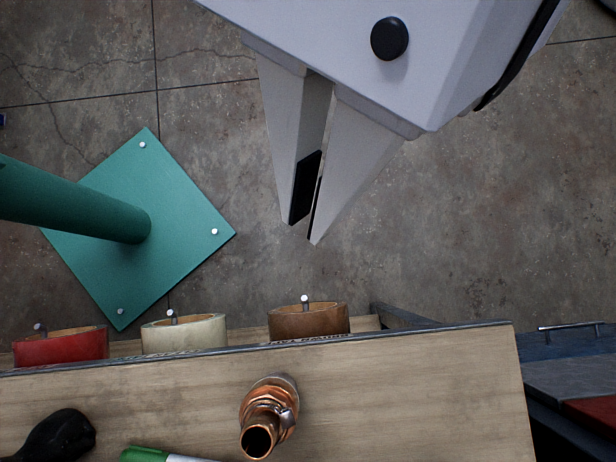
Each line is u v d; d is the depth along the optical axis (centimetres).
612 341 86.9
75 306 127.9
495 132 131.4
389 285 125.7
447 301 124.5
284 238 128.8
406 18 5.6
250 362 38.5
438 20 5.4
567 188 128.1
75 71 139.2
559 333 102.6
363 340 38.5
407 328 40.7
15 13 143.1
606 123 130.6
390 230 128.1
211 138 134.3
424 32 5.6
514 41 7.0
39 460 31.9
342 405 37.7
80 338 46.7
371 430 37.3
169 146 134.4
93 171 132.6
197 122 135.2
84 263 128.5
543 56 134.5
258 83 136.5
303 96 11.1
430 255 126.6
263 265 127.8
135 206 130.5
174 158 133.7
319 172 131.5
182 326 44.6
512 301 123.8
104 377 38.7
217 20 140.2
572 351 81.9
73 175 134.0
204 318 52.8
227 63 137.8
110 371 38.8
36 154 135.5
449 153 131.0
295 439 37.4
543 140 130.5
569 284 124.0
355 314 124.8
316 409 37.7
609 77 132.8
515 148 130.5
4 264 130.6
